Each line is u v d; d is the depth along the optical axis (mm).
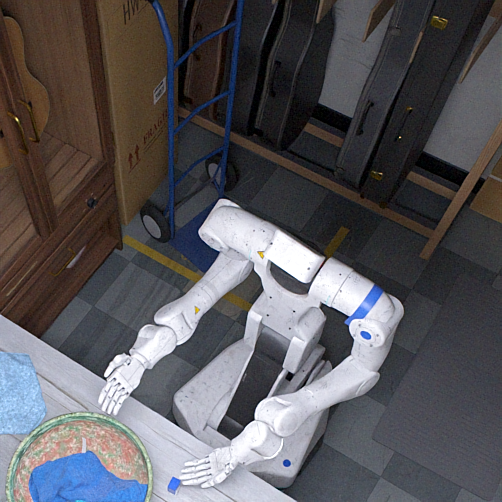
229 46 2686
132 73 2371
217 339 2798
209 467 1673
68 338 2818
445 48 2161
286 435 1563
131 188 2862
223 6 2615
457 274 2891
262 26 2564
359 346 1556
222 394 2286
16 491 1668
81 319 2852
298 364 1837
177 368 2751
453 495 2518
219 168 2953
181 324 1690
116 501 1616
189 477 1687
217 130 3166
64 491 1653
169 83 2171
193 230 3005
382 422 2632
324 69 2885
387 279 2890
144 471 1700
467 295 2842
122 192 2810
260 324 1794
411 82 2331
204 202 3073
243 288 2891
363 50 2809
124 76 2334
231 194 3087
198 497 1760
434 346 2754
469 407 2647
